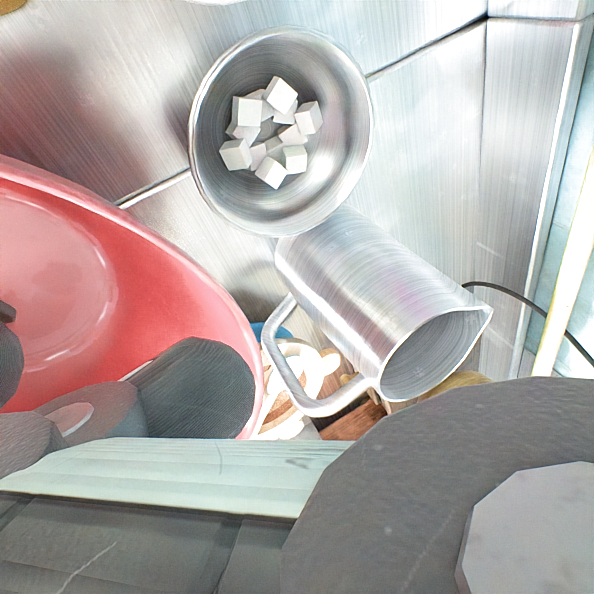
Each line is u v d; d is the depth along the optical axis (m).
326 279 0.286
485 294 0.519
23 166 0.135
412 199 0.390
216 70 0.201
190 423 0.066
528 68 0.301
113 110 0.238
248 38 0.199
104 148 0.248
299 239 0.320
